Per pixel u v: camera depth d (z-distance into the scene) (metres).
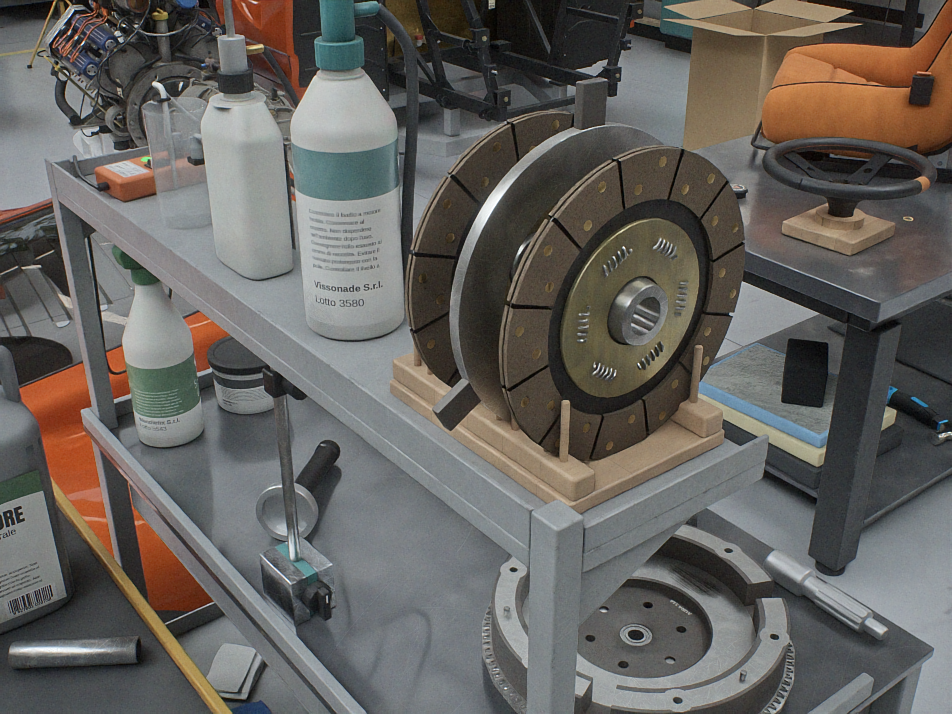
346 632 1.118
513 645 1.007
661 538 0.760
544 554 0.684
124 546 1.544
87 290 1.367
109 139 4.375
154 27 4.333
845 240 2.291
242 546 1.241
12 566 1.144
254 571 1.203
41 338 3.449
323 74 0.872
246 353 1.493
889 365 2.339
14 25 8.078
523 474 0.752
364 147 0.871
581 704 0.955
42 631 1.176
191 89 3.879
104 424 1.451
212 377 1.556
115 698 1.091
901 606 2.493
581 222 0.664
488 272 0.701
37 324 3.763
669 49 7.330
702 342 0.786
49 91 6.444
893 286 2.161
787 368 2.723
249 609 1.138
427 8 4.576
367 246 0.908
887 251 2.315
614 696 0.951
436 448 0.754
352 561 1.217
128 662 1.123
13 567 1.146
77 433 2.130
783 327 3.723
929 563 2.626
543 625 0.710
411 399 0.845
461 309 0.698
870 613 1.108
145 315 1.349
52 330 3.723
